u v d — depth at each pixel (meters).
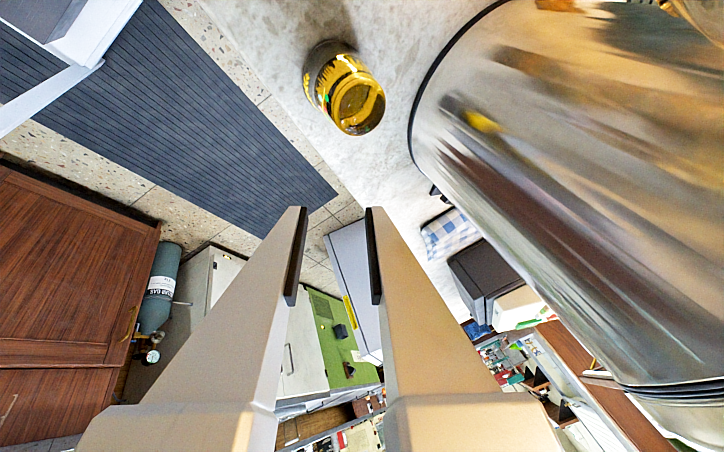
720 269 0.076
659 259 0.088
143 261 0.988
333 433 1.909
